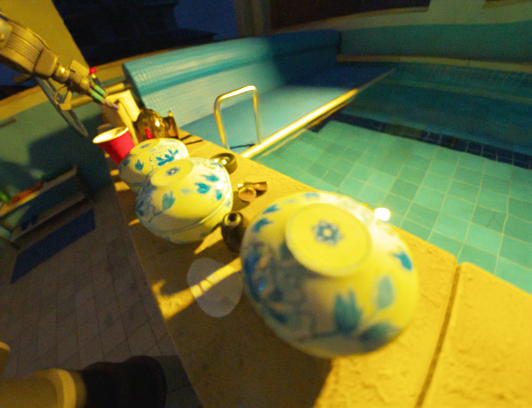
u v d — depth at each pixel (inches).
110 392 8.21
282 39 47.20
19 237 64.95
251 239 4.92
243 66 43.86
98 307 38.82
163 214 6.46
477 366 3.91
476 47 43.02
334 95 37.85
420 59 50.43
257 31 97.80
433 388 3.95
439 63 47.37
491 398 3.37
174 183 6.88
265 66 48.14
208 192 6.99
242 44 40.26
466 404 3.44
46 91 20.82
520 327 4.18
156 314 36.20
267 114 34.28
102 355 31.14
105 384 8.31
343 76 53.07
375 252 3.59
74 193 75.86
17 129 52.87
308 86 48.14
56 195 70.92
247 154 23.70
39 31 45.40
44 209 69.59
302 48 53.90
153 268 8.44
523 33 34.57
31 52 8.50
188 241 7.68
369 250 3.62
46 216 64.46
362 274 3.34
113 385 8.69
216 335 5.99
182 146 11.53
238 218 7.30
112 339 33.28
